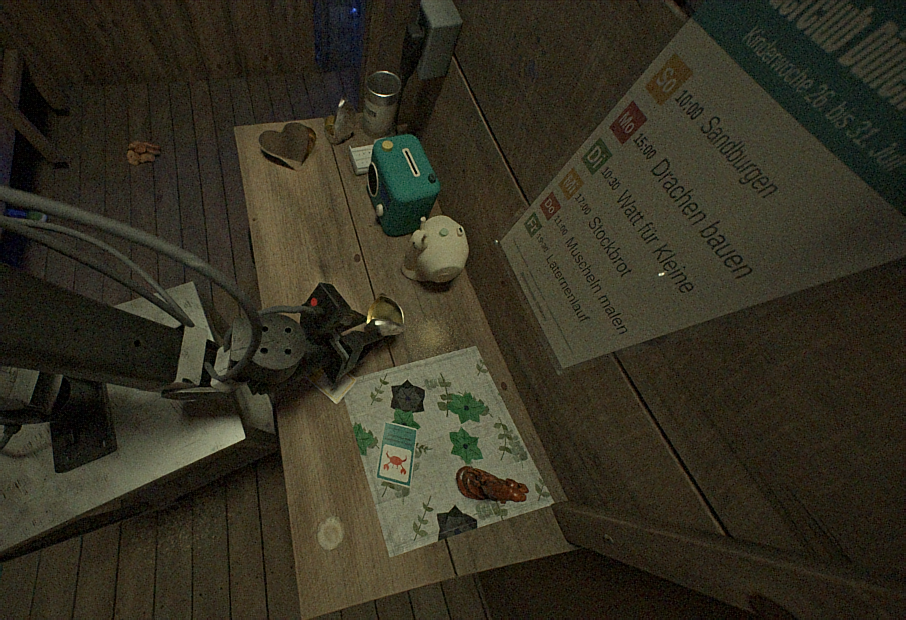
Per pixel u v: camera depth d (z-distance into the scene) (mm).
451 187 583
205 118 1740
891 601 199
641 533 328
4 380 323
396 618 982
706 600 394
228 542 1049
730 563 265
